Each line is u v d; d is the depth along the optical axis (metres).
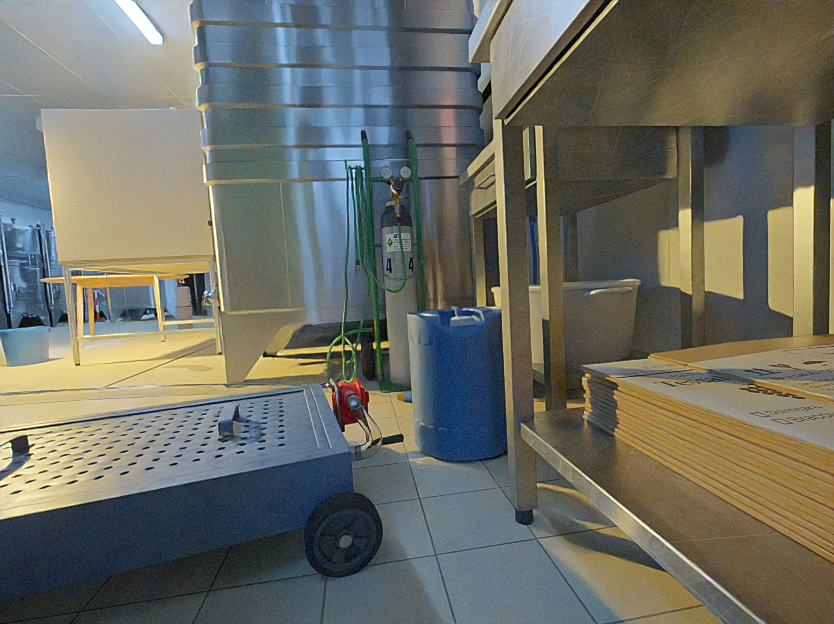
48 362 3.201
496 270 2.842
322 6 1.973
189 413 0.951
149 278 4.516
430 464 0.999
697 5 0.395
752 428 0.396
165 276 4.527
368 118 2.057
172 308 8.779
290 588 0.609
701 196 1.019
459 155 2.138
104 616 0.576
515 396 0.709
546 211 0.960
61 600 0.612
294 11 1.955
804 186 0.794
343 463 0.659
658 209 1.295
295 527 0.638
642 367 0.652
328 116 2.028
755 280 0.995
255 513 0.617
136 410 0.987
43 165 7.143
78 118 2.818
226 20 1.913
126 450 0.741
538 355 1.178
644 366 0.658
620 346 1.152
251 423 0.851
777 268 0.941
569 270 1.620
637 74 0.527
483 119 2.899
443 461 1.011
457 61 2.087
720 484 0.440
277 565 0.662
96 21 3.571
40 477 0.644
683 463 0.492
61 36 3.743
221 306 2.027
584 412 0.704
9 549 0.517
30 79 4.420
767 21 0.428
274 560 0.675
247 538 0.614
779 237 0.932
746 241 1.011
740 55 0.494
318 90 1.992
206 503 0.593
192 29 1.954
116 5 3.392
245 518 0.612
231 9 1.913
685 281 1.049
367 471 0.981
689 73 0.532
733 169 1.032
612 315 1.120
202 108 1.956
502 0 0.572
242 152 1.977
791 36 0.459
